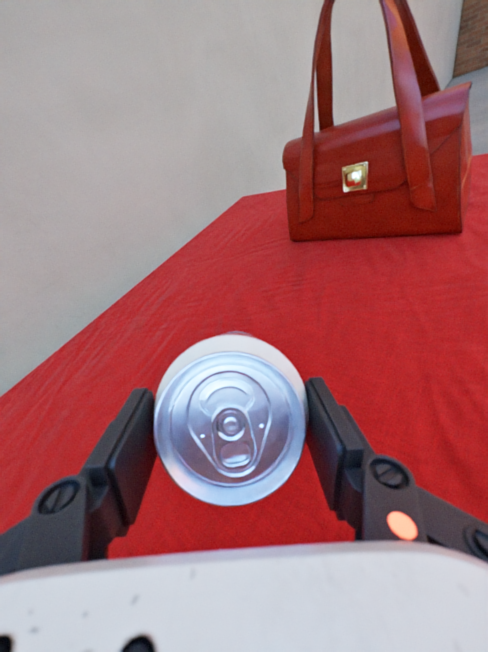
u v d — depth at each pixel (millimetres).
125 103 798
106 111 764
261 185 1346
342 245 549
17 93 621
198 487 92
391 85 2501
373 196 459
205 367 97
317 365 356
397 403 284
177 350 495
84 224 775
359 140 421
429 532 60
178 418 94
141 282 813
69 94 694
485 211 461
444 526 61
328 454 84
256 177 1306
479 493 212
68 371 585
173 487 307
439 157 382
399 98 355
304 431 90
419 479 232
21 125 636
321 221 547
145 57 817
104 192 799
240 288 574
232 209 1019
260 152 1294
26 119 641
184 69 919
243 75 1123
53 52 656
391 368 315
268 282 550
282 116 1370
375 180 439
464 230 445
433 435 251
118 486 77
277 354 104
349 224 520
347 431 79
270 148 1345
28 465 419
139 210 891
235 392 95
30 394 573
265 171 1350
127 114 808
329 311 423
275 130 1349
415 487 64
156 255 971
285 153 503
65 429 449
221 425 94
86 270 802
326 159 464
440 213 425
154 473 329
